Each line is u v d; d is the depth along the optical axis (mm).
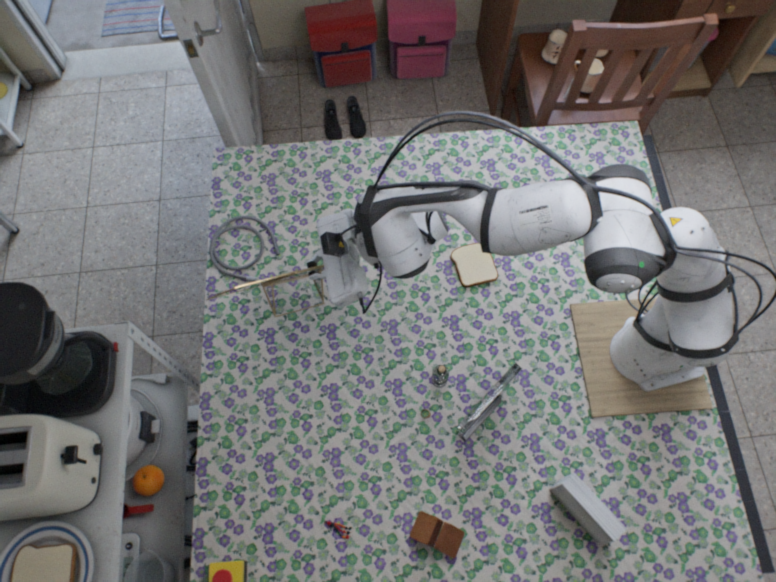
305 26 2675
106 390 1279
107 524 1208
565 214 936
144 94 2763
